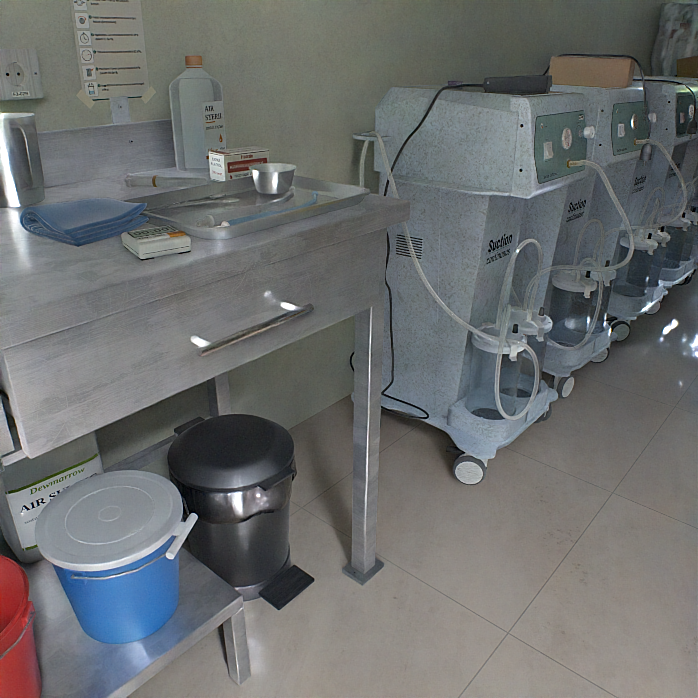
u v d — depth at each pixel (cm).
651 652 123.1
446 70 204.4
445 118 146.4
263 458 123.3
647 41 340.1
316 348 194.8
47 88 112.1
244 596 133.6
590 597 136.1
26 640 83.2
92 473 116.7
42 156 112.3
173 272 73.9
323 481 172.6
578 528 156.2
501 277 174.2
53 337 65.9
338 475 175.1
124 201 94.9
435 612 132.4
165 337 77.2
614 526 156.8
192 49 132.3
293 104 158.6
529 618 131.0
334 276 98.8
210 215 87.7
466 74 213.9
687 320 278.8
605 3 284.0
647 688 115.8
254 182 113.9
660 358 243.7
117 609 94.2
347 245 99.1
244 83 145.2
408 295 175.2
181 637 100.3
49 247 80.5
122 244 81.8
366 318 113.8
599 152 181.5
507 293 181.0
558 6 250.2
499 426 167.8
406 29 183.2
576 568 143.9
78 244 80.5
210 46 135.4
